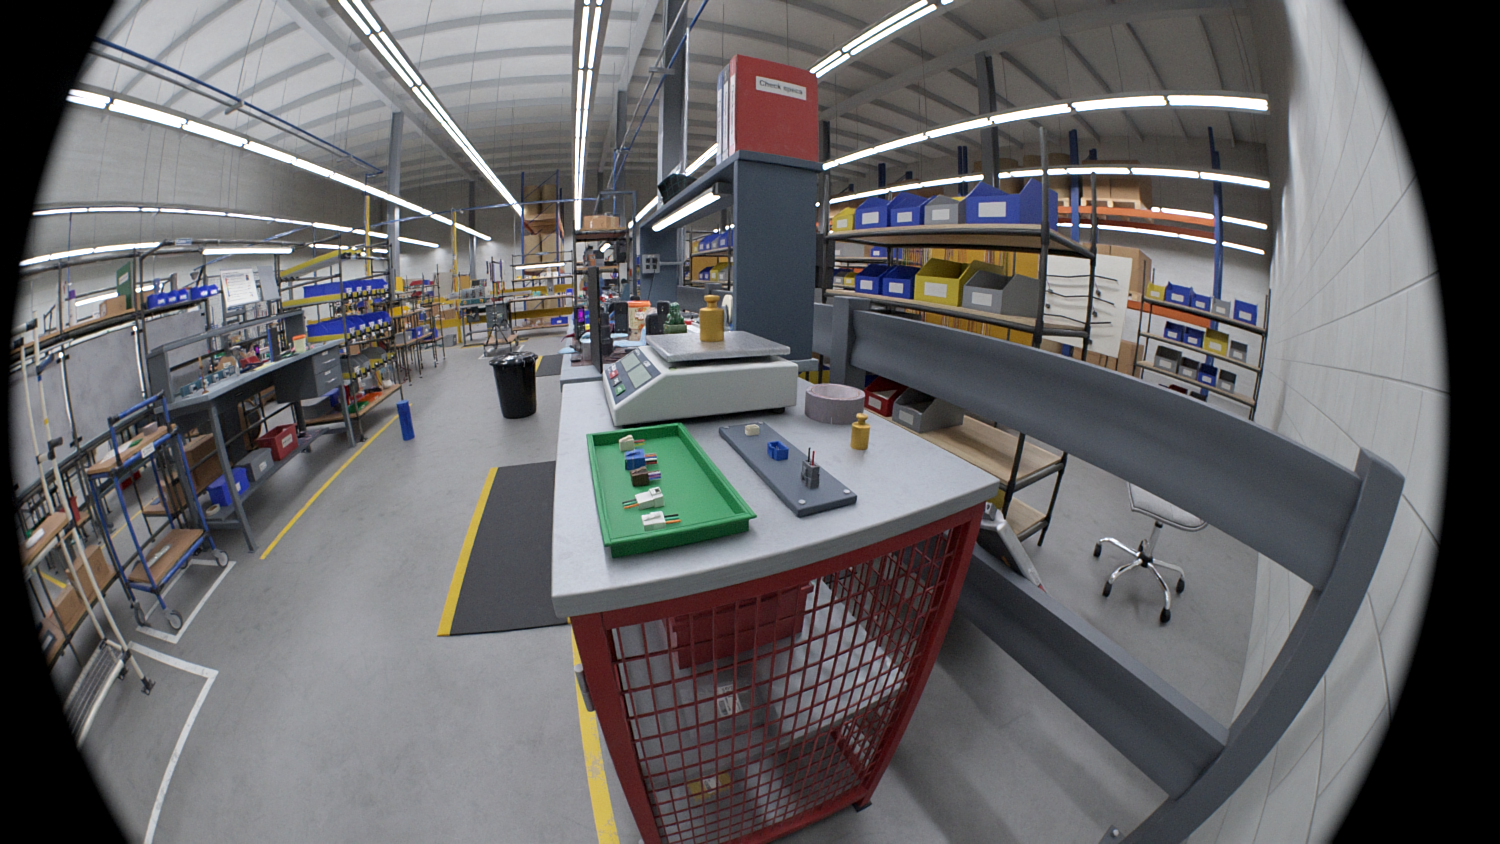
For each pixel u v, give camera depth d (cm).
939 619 57.0
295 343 191.6
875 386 236.5
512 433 319.5
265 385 193.1
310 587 121.2
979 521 52.3
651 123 1202.3
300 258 852.0
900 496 47.3
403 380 503.3
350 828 44.4
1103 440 61.5
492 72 689.8
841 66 340.9
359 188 522.5
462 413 365.4
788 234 111.6
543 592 152.7
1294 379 103.5
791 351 121.6
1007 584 85.1
